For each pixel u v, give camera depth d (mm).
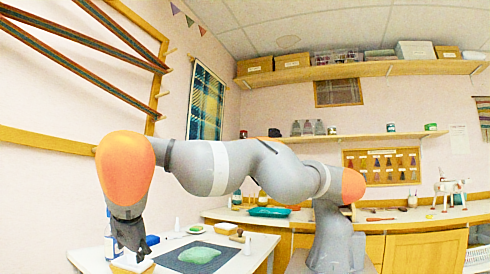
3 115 385
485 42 956
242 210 1517
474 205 850
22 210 423
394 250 857
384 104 1537
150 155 370
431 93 1345
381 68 1452
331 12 1265
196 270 599
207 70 1514
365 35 1439
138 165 343
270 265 1028
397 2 1003
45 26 450
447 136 1231
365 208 1357
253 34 1630
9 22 316
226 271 622
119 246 481
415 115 1396
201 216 1402
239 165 454
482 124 1051
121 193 349
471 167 1077
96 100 729
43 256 454
